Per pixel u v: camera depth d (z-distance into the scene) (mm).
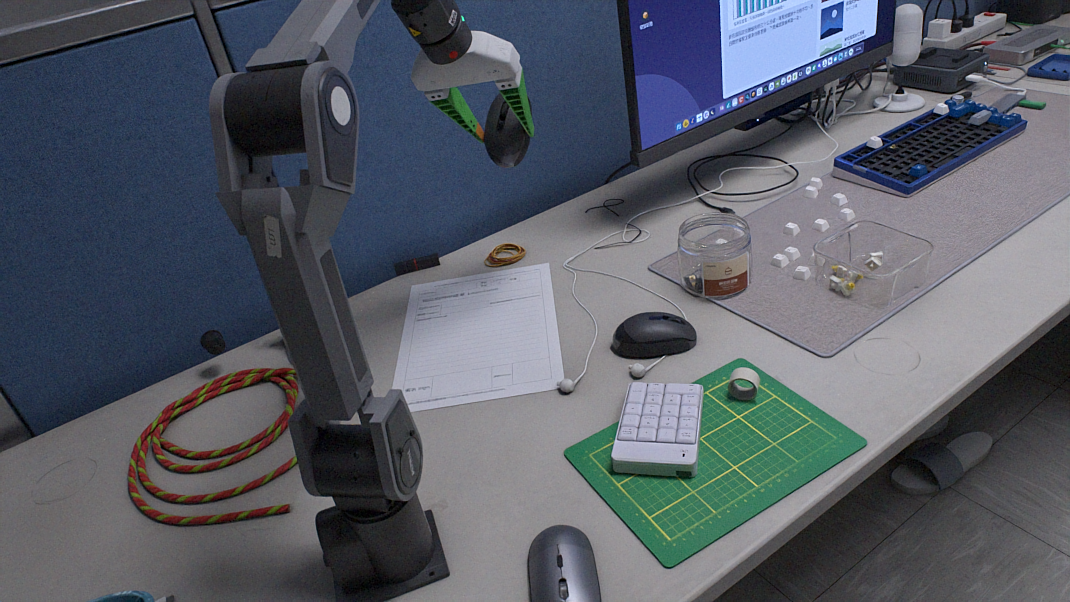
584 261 1079
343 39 547
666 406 751
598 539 650
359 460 575
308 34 521
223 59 916
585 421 784
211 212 977
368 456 574
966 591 1318
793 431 718
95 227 906
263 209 481
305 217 482
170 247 964
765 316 886
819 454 688
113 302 949
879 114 1370
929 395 732
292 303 512
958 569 1357
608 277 1029
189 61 898
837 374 781
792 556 1441
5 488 847
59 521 784
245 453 820
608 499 684
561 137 1248
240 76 501
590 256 1089
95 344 955
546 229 1189
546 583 597
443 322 998
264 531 724
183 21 880
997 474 1524
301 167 1022
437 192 1155
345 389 546
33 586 710
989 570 1345
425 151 1118
